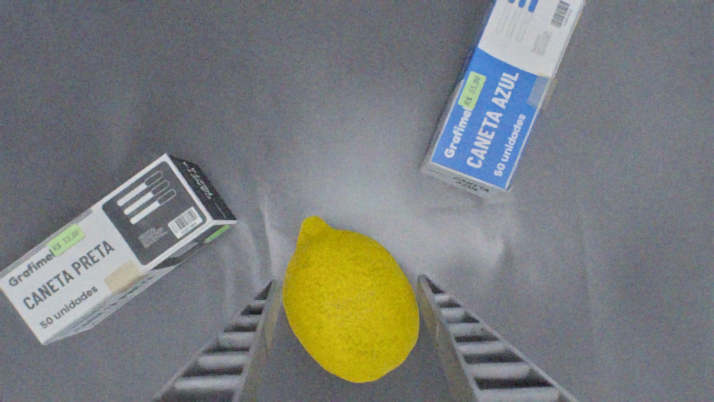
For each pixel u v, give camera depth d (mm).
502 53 259
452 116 258
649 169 303
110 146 310
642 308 300
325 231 214
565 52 307
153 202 259
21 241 309
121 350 305
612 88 305
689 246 300
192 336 304
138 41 312
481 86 259
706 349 298
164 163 260
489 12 267
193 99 310
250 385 139
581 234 302
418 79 308
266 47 310
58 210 309
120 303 294
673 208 302
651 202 302
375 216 305
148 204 259
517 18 260
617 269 301
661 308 299
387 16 310
